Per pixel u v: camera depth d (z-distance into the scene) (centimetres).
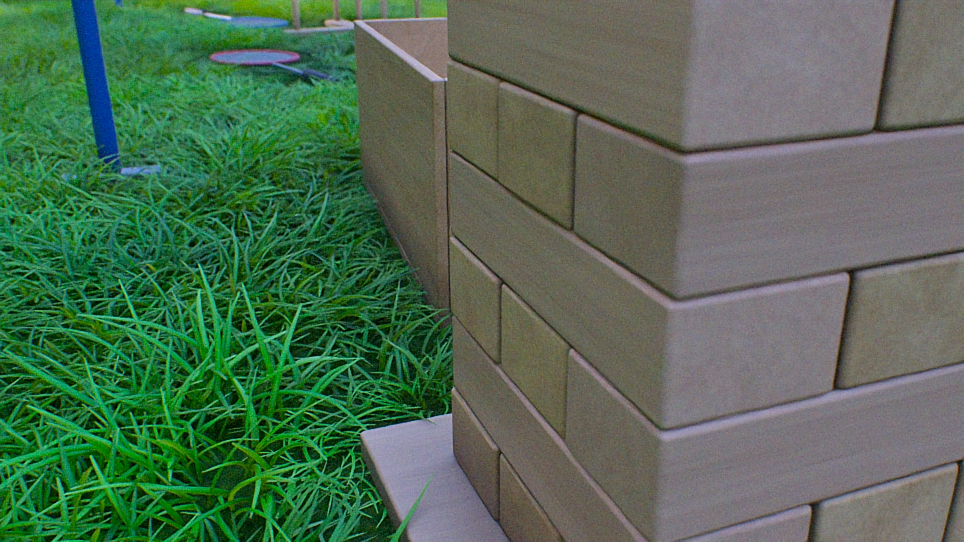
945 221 28.8
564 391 34.5
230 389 57.5
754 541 30.8
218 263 76.5
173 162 112.0
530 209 35.1
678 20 23.4
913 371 30.8
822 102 25.2
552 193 32.5
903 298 29.3
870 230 27.7
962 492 34.5
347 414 54.4
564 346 33.9
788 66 24.4
